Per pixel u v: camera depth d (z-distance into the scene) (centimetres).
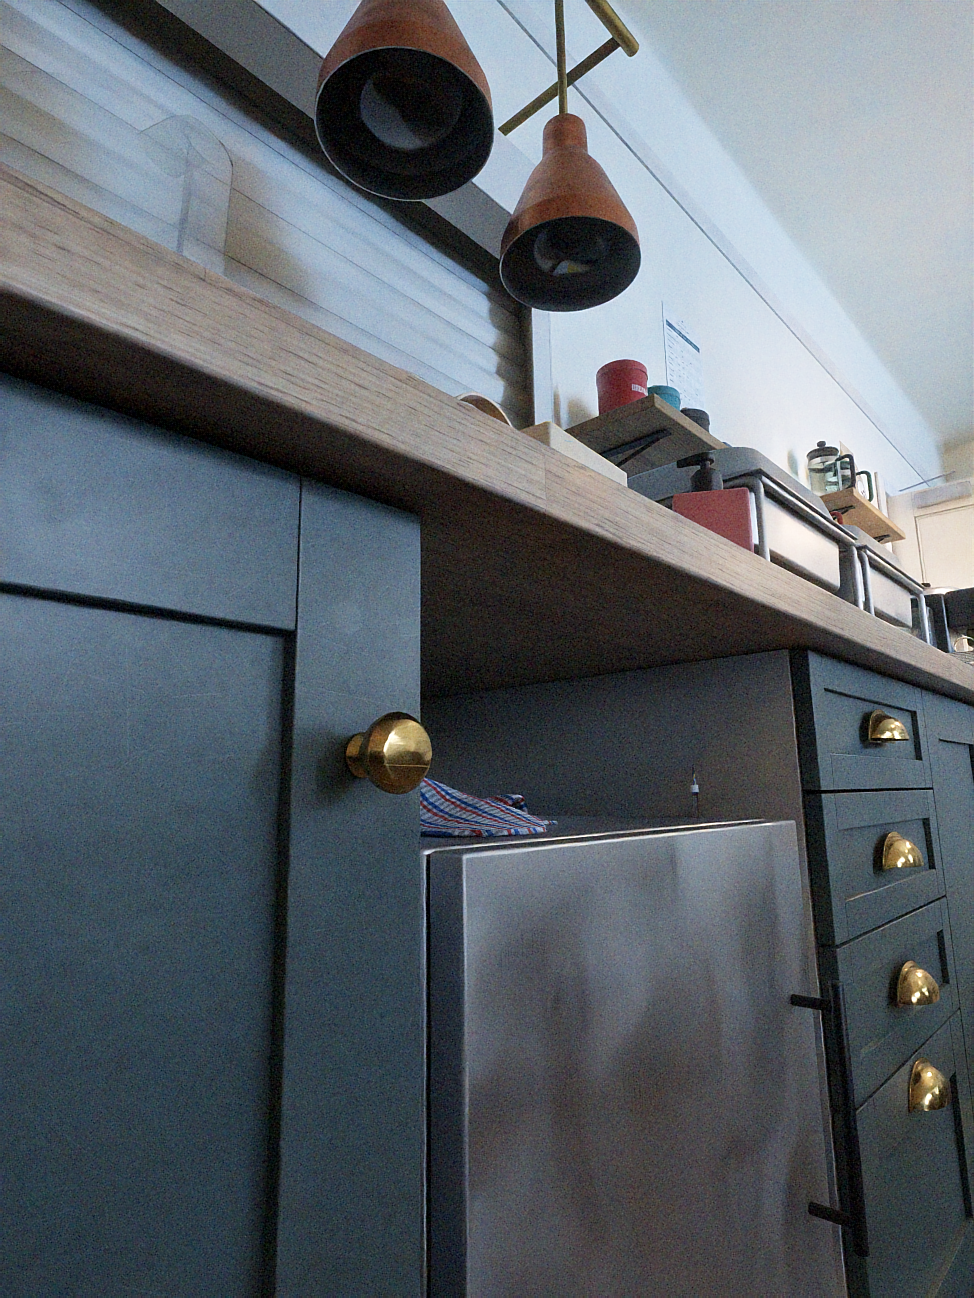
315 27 93.7
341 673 32.8
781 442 249.6
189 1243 25.8
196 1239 26.0
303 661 31.5
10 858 23.5
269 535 31.1
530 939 41.3
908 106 228.6
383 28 66.3
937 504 324.5
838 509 244.3
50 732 24.8
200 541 28.8
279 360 27.8
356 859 32.1
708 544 52.8
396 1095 31.9
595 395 165.0
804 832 74.0
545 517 39.5
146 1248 24.8
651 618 63.2
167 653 28.0
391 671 34.9
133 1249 24.5
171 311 24.8
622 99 195.5
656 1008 49.4
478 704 105.7
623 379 142.7
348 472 33.6
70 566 25.2
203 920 27.7
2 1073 22.6
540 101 125.0
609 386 143.6
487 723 104.1
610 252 99.3
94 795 25.5
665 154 211.3
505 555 45.7
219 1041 27.5
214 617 28.8
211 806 28.5
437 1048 37.8
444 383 122.5
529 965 40.9
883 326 337.7
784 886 66.9
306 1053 29.1
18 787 23.9
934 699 113.3
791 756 75.7
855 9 199.7
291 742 30.7
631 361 143.3
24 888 23.6
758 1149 56.9
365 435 30.5
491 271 142.8
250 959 28.8
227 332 26.3
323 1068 29.6
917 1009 87.0
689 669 84.5
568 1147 41.2
